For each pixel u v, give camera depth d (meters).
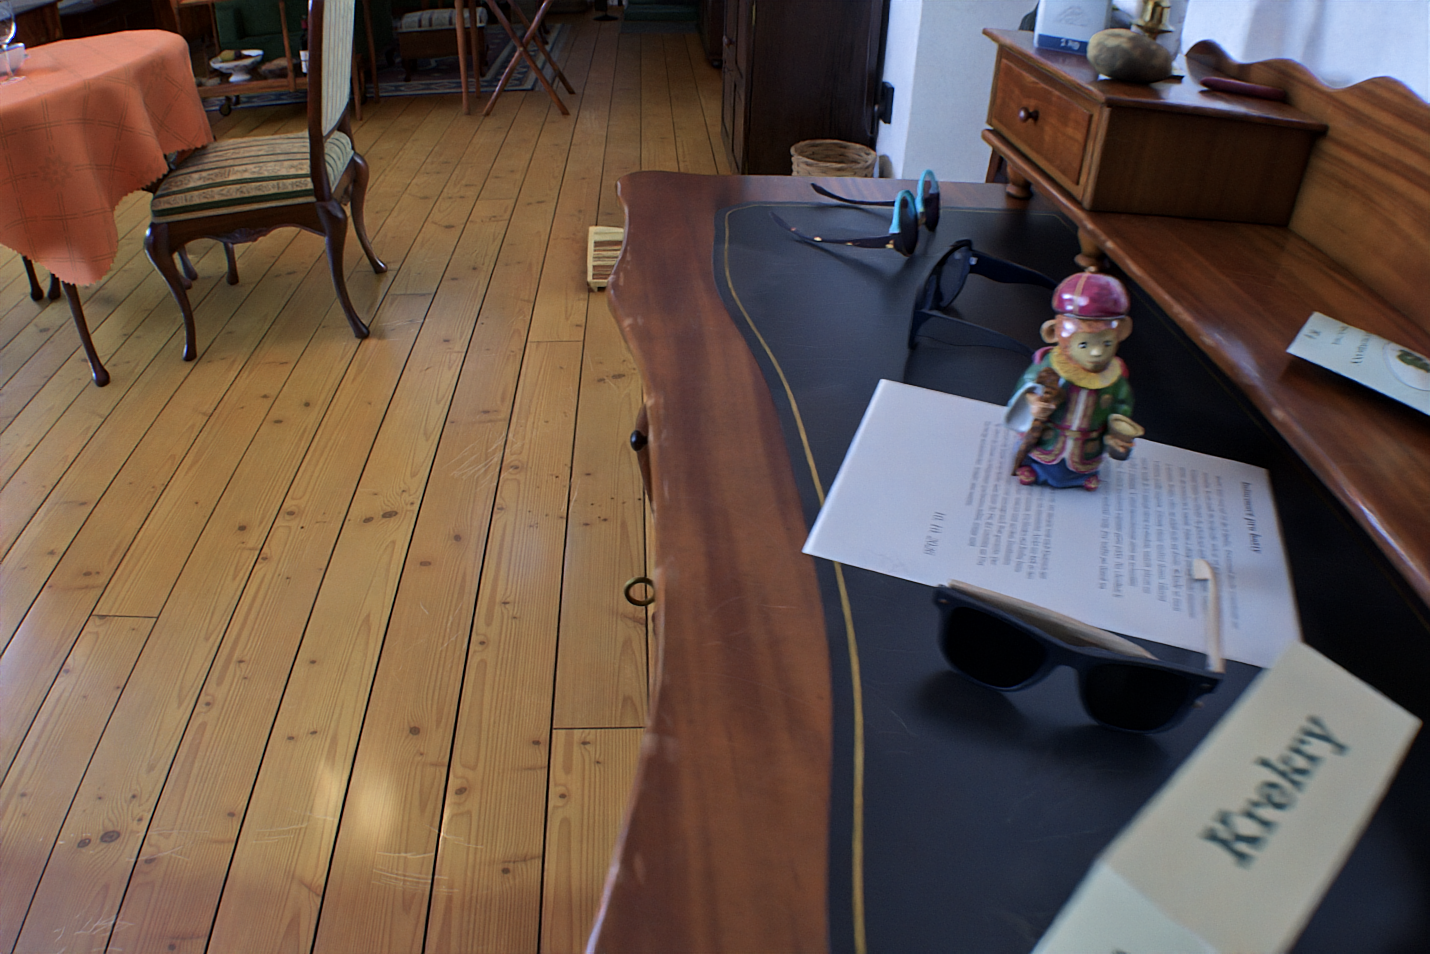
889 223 0.949
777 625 0.474
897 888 0.348
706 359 0.699
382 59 5.218
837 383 0.674
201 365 2.149
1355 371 0.543
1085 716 0.422
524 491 1.773
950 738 0.412
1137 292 0.836
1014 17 2.304
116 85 1.732
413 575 1.567
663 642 0.460
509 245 2.770
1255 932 0.183
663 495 0.559
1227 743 0.231
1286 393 0.549
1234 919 0.186
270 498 1.726
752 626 0.473
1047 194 0.872
